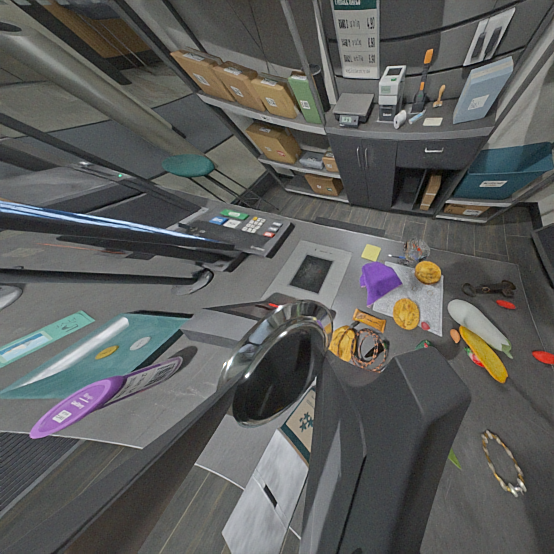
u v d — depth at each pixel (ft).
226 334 1.101
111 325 1.647
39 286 1.936
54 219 1.062
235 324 1.125
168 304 1.736
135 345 1.570
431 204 5.521
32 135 4.029
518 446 1.111
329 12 3.291
